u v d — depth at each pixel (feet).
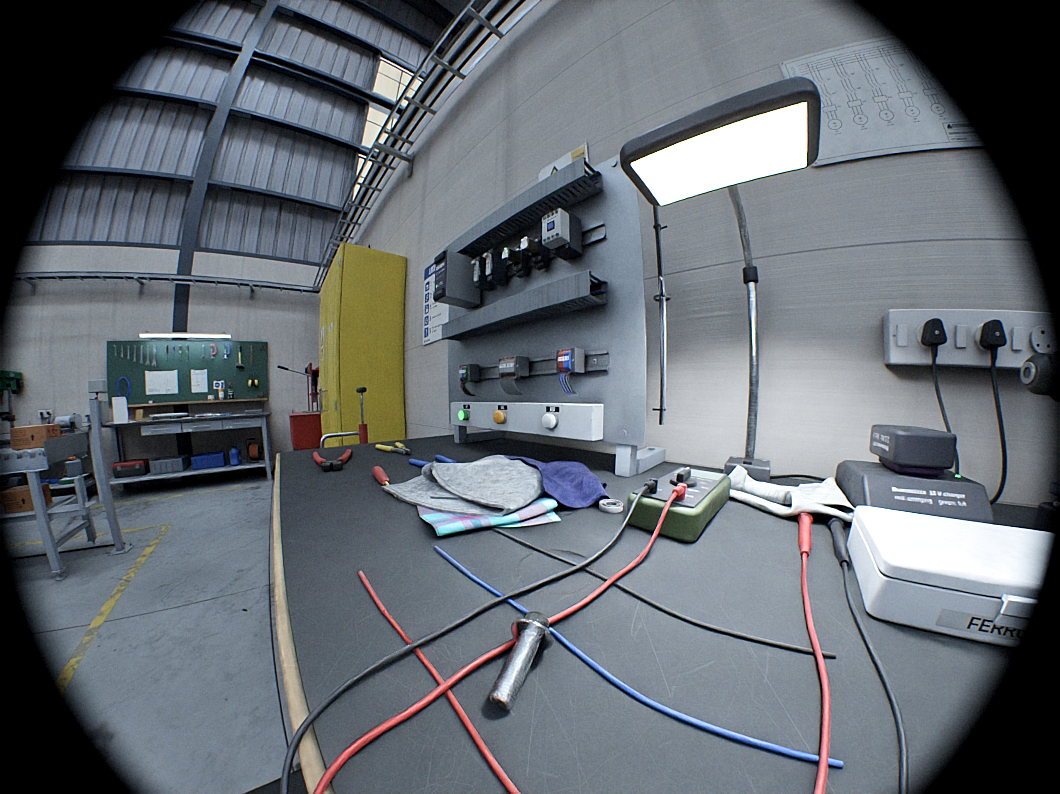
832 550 0.662
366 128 12.938
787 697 0.293
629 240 1.472
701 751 0.253
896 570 0.353
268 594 3.804
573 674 0.412
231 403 10.313
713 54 1.278
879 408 1.103
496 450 2.548
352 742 0.265
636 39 1.634
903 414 1.009
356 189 13.508
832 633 0.382
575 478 1.459
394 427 5.409
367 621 0.512
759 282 1.508
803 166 0.616
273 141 9.686
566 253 1.661
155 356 7.662
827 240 1.175
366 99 11.934
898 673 0.245
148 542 4.265
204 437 9.523
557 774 0.250
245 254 9.843
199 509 6.560
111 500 3.564
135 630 2.144
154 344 7.573
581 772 0.251
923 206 0.742
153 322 7.499
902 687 0.220
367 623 0.506
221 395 9.689
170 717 1.398
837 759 0.177
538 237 1.811
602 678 0.400
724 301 1.685
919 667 0.233
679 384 1.976
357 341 4.752
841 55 0.717
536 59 2.478
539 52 2.427
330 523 0.964
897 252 0.912
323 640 0.440
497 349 2.363
